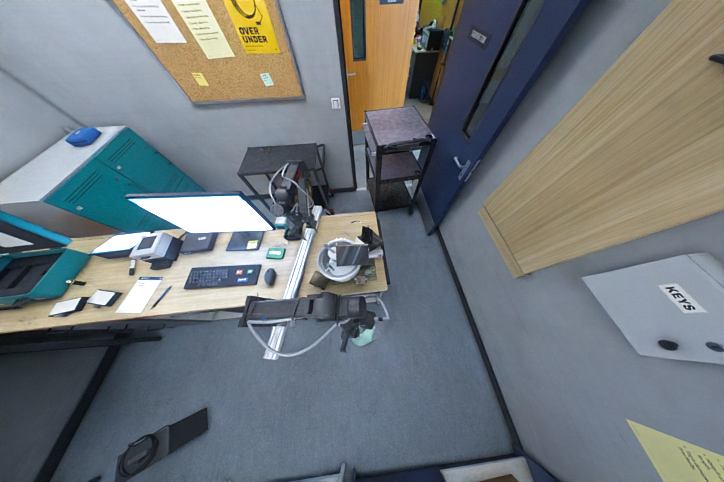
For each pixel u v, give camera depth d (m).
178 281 0.960
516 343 1.163
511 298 1.167
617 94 0.580
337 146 1.920
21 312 0.883
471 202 1.478
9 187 1.093
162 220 1.660
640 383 0.637
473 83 1.134
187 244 1.032
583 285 0.774
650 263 0.537
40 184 1.105
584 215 0.693
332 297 0.421
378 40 2.060
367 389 1.421
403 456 1.234
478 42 1.057
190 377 1.468
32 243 0.906
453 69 1.327
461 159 1.339
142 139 1.566
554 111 0.818
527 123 0.947
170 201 0.741
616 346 0.689
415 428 1.305
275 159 1.667
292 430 1.303
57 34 1.067
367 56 2.158
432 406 1.367
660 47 0.494
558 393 0.927
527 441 1.154
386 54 2.186
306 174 0.910
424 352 1.548
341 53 1.269
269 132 1.711
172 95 1.382
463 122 1.272
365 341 0.669
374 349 1.562
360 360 1.521
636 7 0.565
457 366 1.495
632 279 0.577
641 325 0.567
